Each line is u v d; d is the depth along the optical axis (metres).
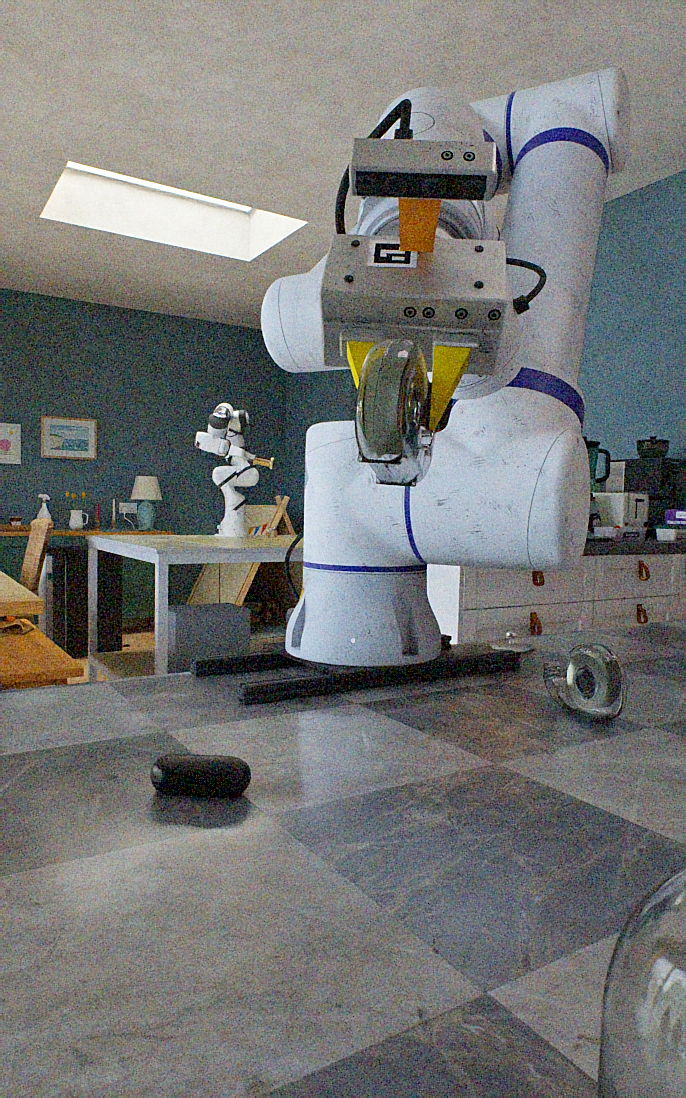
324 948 0.344
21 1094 0.255
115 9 2.325
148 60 2.591
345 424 0.852
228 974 0.323
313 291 0.715
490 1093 0.260
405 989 0.316
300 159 3.311
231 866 0.421
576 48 2.467
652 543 2.657
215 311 5.965
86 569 4.765
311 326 0.718
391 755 0.619
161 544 3.100
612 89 0.968
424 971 0.329
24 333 5.519
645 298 3.500
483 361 0.494
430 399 0.440
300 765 0.590
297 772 0.574
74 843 0.445
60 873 0.408
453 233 0.515
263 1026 0.291
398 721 0.719
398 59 2.552
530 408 0.798
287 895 0.391
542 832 0.475
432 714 0.747
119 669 3.467
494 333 0.470
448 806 0.514
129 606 5.651
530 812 0.507
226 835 0.461
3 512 5.525
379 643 0.841
